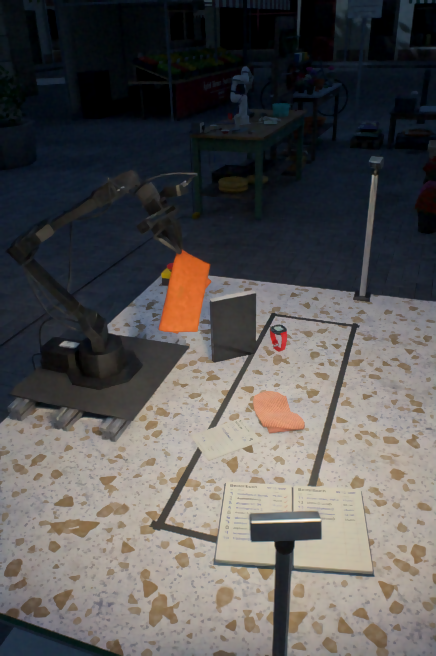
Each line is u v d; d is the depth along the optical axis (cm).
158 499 122.0
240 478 127.0
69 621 97.5
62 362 159.8
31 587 103.6
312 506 117.5
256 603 99.6
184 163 788.5
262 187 577.3
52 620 97.7
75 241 511.4
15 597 101.9
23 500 122.8
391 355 171.8
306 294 211.8
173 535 113.3
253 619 96.9
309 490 121.6
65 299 147.8
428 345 176.5
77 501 122.1
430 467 128.5
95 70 1207.7
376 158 183.3
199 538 112.4
